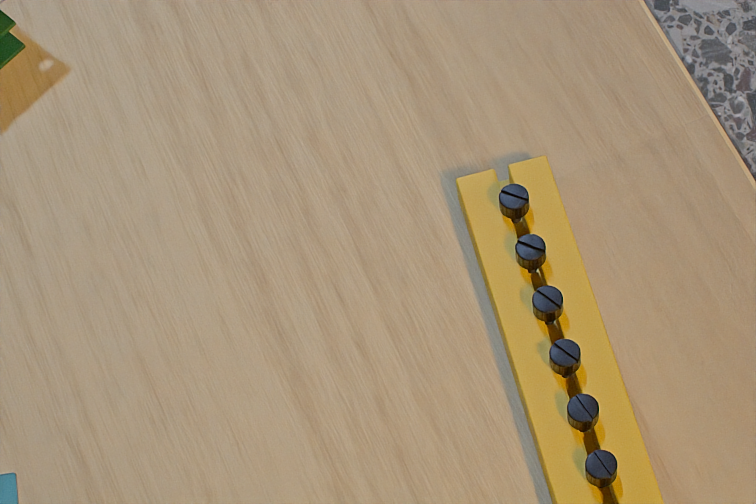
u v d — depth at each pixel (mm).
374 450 482
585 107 523
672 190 508
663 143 516
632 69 528
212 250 513
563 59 531
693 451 473
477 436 481
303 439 485
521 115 524
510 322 484
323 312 501
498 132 522
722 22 1569
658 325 490
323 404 489
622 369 485
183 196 522
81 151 532
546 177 502
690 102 521
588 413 464
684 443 474
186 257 513
